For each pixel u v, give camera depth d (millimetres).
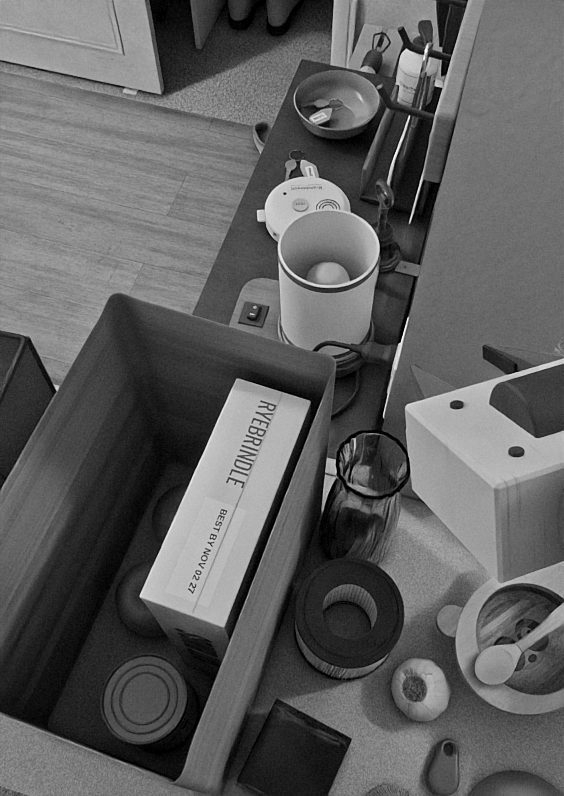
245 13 2625
